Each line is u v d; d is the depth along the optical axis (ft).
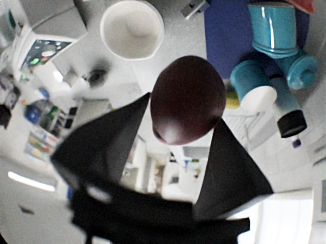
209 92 0.230
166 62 0.955
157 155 17.557
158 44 0.595
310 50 0.433
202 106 0.230
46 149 6.944
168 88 0.235
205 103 0.230
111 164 0.167
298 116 0.541
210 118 0.262
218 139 0.313
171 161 13.457
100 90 5.822
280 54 0.401
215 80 0.252
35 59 0.441
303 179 0.625
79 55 0.864
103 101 6.501
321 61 0.389
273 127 1.452
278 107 0.719
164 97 0.242
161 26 0.499
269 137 1.575
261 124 1.601
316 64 0.328
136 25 0.632
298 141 0.699
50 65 0.875
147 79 1.144
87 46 0.790
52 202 3.207
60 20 0.342
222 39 0.699
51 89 1.295
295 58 0.430
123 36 0.667
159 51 0.866
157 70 1.038
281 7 0.207
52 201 3.309
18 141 3.886
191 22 0.633
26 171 3.909
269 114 1.349
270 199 1.465
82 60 0.923
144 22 0.615
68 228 2.059
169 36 0.746
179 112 0.236
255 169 0.187
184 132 0.267
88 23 0.597
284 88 0.696
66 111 8.731
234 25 0.582
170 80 0.235
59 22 0.343
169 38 0.760
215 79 0.254
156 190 21.888
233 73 0.825
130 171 10.364
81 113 6.316
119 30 0.621
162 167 26.894
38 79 1.099
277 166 1.222
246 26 0.559
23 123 4.671
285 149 1.109
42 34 0.263
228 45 0.730
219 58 0.845
